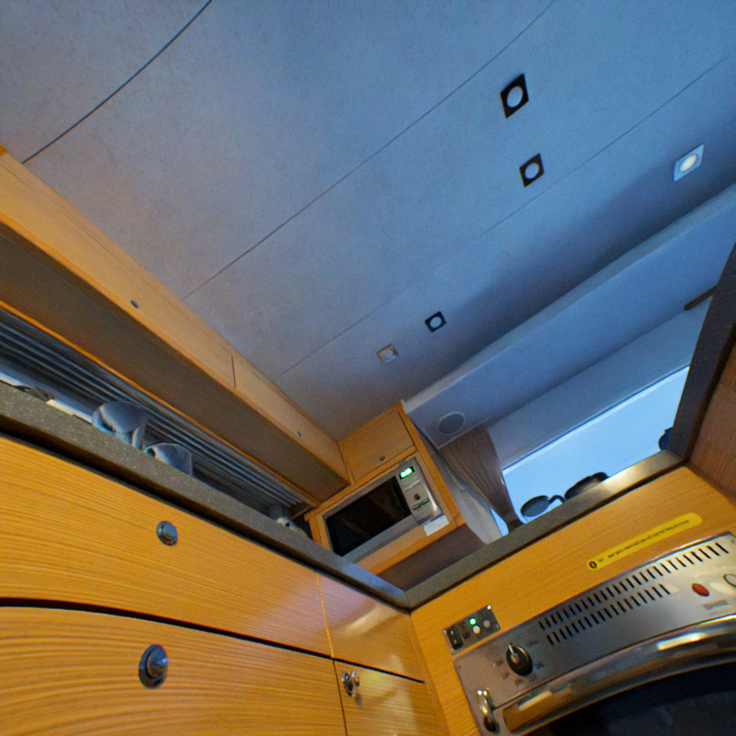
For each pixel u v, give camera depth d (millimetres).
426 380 2081
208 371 1364
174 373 1330
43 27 1082
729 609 722
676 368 1984
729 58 1572
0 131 1156
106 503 418
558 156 1578
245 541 571
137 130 1200
